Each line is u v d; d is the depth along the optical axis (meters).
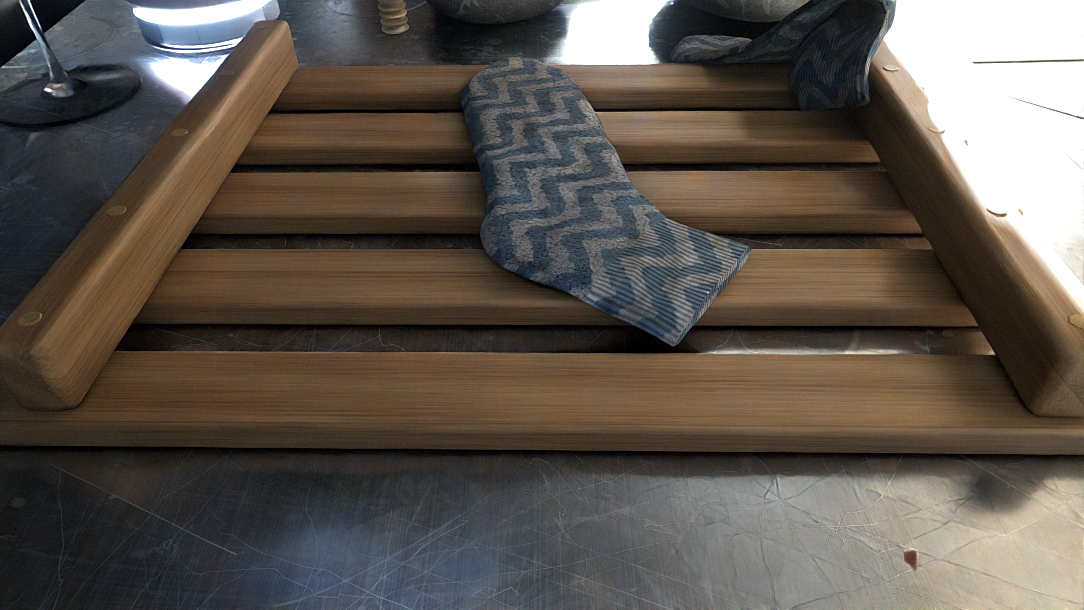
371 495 0.257
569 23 0.572
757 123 0.419
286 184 0.381
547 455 0.268
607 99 0.460
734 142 0.405
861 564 0.234
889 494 0.253
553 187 0.359
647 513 0.250
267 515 0.252
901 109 0.362
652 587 0.230
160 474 0.265
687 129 0.416
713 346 0.308
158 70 0.522
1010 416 0.259
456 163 0.417
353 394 0.273
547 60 0.522
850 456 0.265
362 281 0.322
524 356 0.286
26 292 0.343
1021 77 0.783
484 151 0.391
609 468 0.263
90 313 0.274
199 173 0.354
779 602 0.226
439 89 0.460
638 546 0.241
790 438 0.260
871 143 0.393
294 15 0.596
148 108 0.479
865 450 0.263
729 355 0.284
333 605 0.228
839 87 0.405
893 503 0.251
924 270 0.320
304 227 0.368
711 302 0.306
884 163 0.376
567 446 0.266
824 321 0.312
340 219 0.364
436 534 0.245
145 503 0.256
